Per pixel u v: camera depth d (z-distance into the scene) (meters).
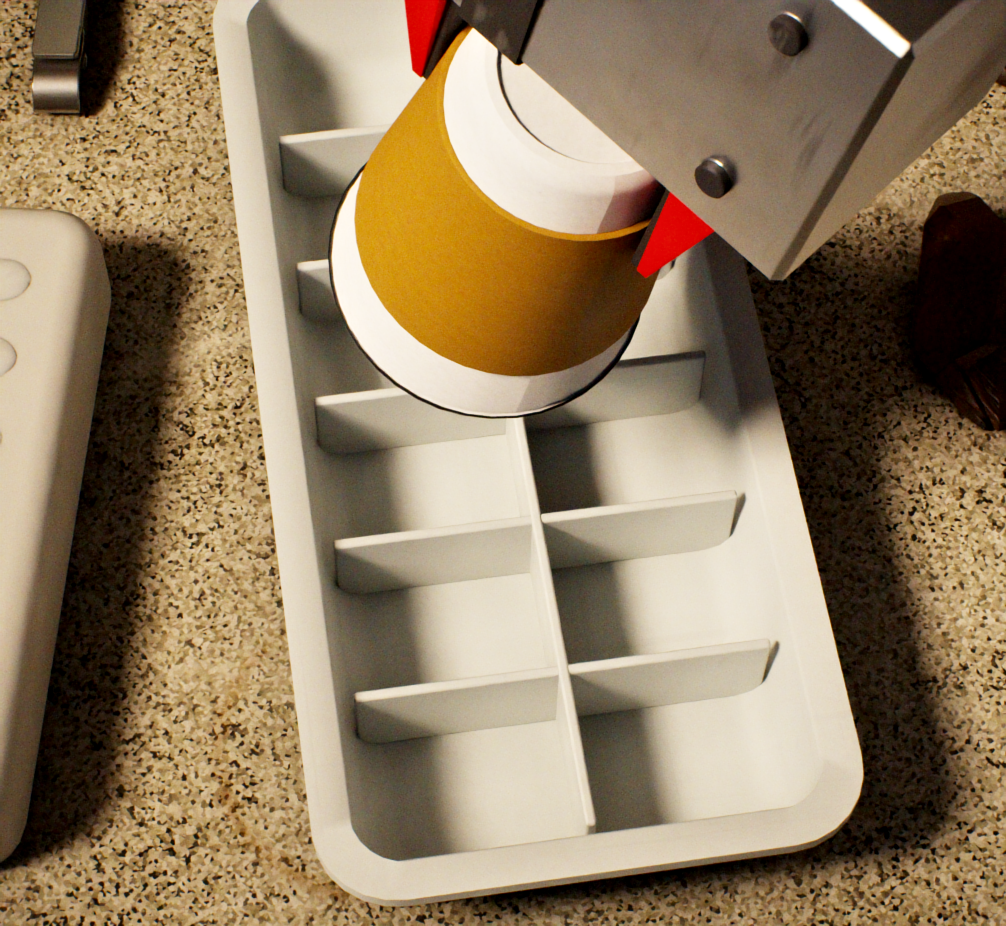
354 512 0.609
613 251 0.464
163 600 0.600
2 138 0.665
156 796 0.576
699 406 0.620
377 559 0.584
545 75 0.408
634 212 0.455
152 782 0.578
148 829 0.572
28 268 0.605
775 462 0.582
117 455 0.619
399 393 0.597
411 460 0.616
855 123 0.365
